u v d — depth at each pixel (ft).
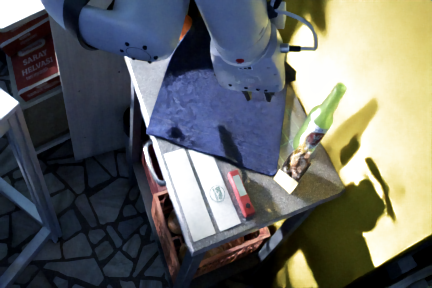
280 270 4.931
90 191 5.687
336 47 3.165
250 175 3.281
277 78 1.769
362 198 3.258
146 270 5.329
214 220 3.026
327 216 3.765
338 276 3.806
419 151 2.641
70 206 5.524
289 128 3.590
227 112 3.518
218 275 4.832
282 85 1.842
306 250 4.253
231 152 3.312
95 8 1.246
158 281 5.292
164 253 4.751
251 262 4.996
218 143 3.308
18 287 4.909
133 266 5.319
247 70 1.724
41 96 4.643
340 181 3.442
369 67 2.890
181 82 3.574
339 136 3.360
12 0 3.828
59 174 5.707
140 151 5.665
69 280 5.072
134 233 5.533
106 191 5.734
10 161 5.646
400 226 2.938
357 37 2.936
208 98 3.546
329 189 3.379
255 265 5.019
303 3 3.429
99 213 5.560
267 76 1.756
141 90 3.457
